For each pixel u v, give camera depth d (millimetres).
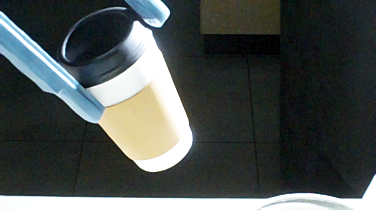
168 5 2647
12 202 696
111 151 2021
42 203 695
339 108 1384
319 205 571
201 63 2356
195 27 2528
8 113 2154
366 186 1378
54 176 1942
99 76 549
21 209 689
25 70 525
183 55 2392
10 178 1935
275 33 2290
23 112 2158
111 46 556
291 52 1633
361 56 1276
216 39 2370
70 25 2541
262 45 2378
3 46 506
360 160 1365
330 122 1440
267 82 2274
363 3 1233
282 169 1836
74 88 538
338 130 1405
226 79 2287
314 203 572
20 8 2636
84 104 545
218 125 2109
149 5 567
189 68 2334
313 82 1510
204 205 693
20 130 2092
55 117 2139
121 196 1883
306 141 1610
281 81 1742
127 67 549
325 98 1450
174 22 2555
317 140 1534
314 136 1550
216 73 2312
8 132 2085
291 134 1718
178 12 2608
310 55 1506
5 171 1956
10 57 521
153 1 568
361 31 1258
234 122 2120
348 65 1318
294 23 1583
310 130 1572
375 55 1247
